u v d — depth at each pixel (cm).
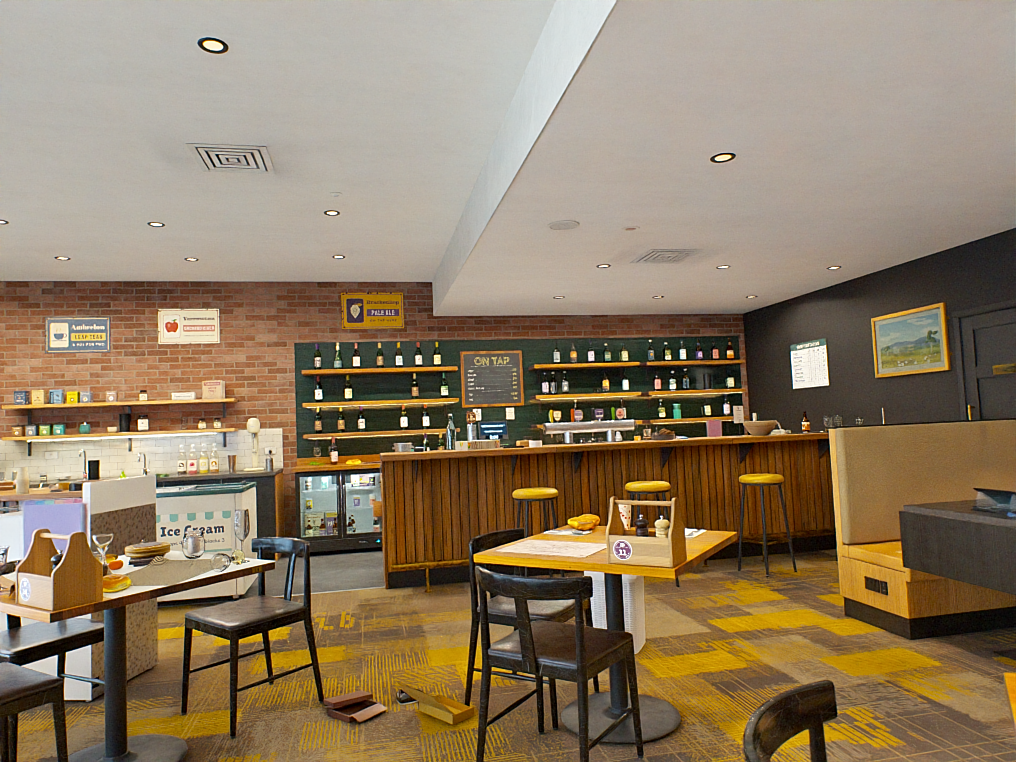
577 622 229.1
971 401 564.0
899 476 430.9
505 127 388.6
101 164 432.6
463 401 812.0
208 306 763.5
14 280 723.6
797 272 652.6
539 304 766.3
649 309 833.3
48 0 271.1
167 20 287.3
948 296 582.9
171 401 725.8
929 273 601.7
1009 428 451.3
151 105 359.4
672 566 240.1
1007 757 246.9
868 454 427.8
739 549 565.3
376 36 305.4
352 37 305.4
